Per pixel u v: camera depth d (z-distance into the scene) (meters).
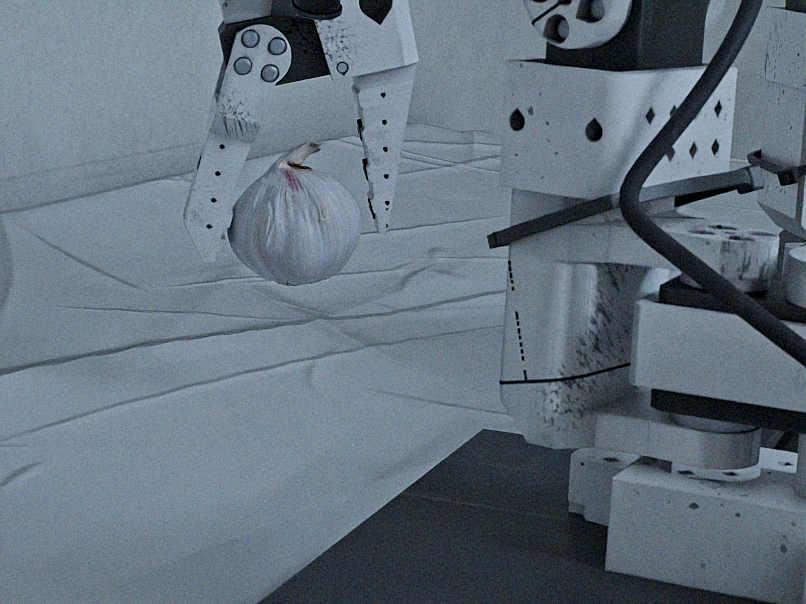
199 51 1.278
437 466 0.505
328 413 0.730
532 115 0.426
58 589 0.534
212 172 0.697
